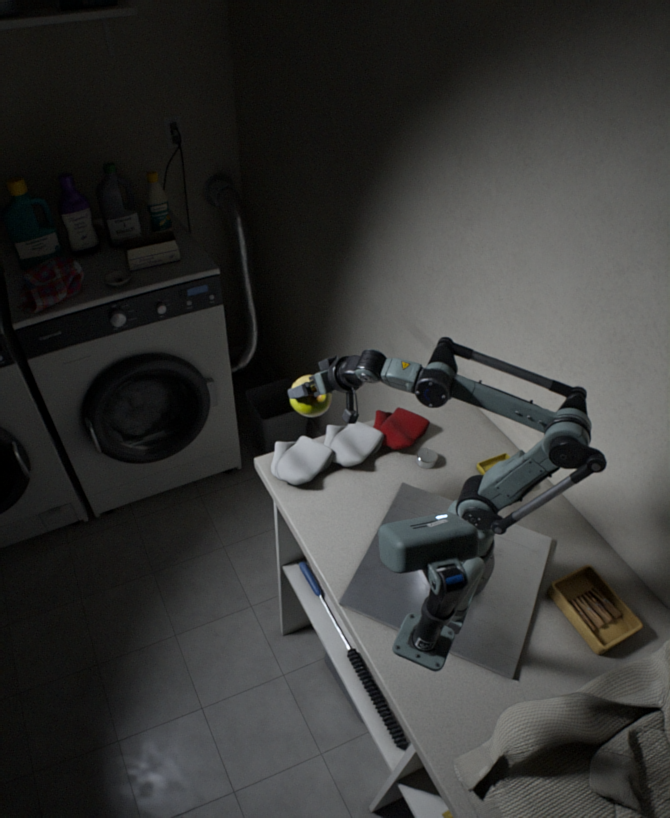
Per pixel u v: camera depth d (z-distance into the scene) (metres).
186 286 1.703
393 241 1.428
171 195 2.224
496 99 0.939
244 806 1.611
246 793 1.636
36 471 2.002
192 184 2.223
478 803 0.710
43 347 1.654
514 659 0.922
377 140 1.315
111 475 2.174
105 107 1.882
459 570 0.517
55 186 2.014
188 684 1.868
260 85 1.789
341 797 1.616
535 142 0.899
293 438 2.457
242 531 2.272
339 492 1.190
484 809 0.700
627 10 0.702
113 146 1.991
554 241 0.944
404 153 1.240
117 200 1.716
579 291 0.935
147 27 1.756
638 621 0.931
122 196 2.147
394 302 1.541
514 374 0.729
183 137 2.066
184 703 1.826
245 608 2.048
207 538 2.257
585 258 0.896
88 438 1.994
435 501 1.150
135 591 2.111
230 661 1.917
